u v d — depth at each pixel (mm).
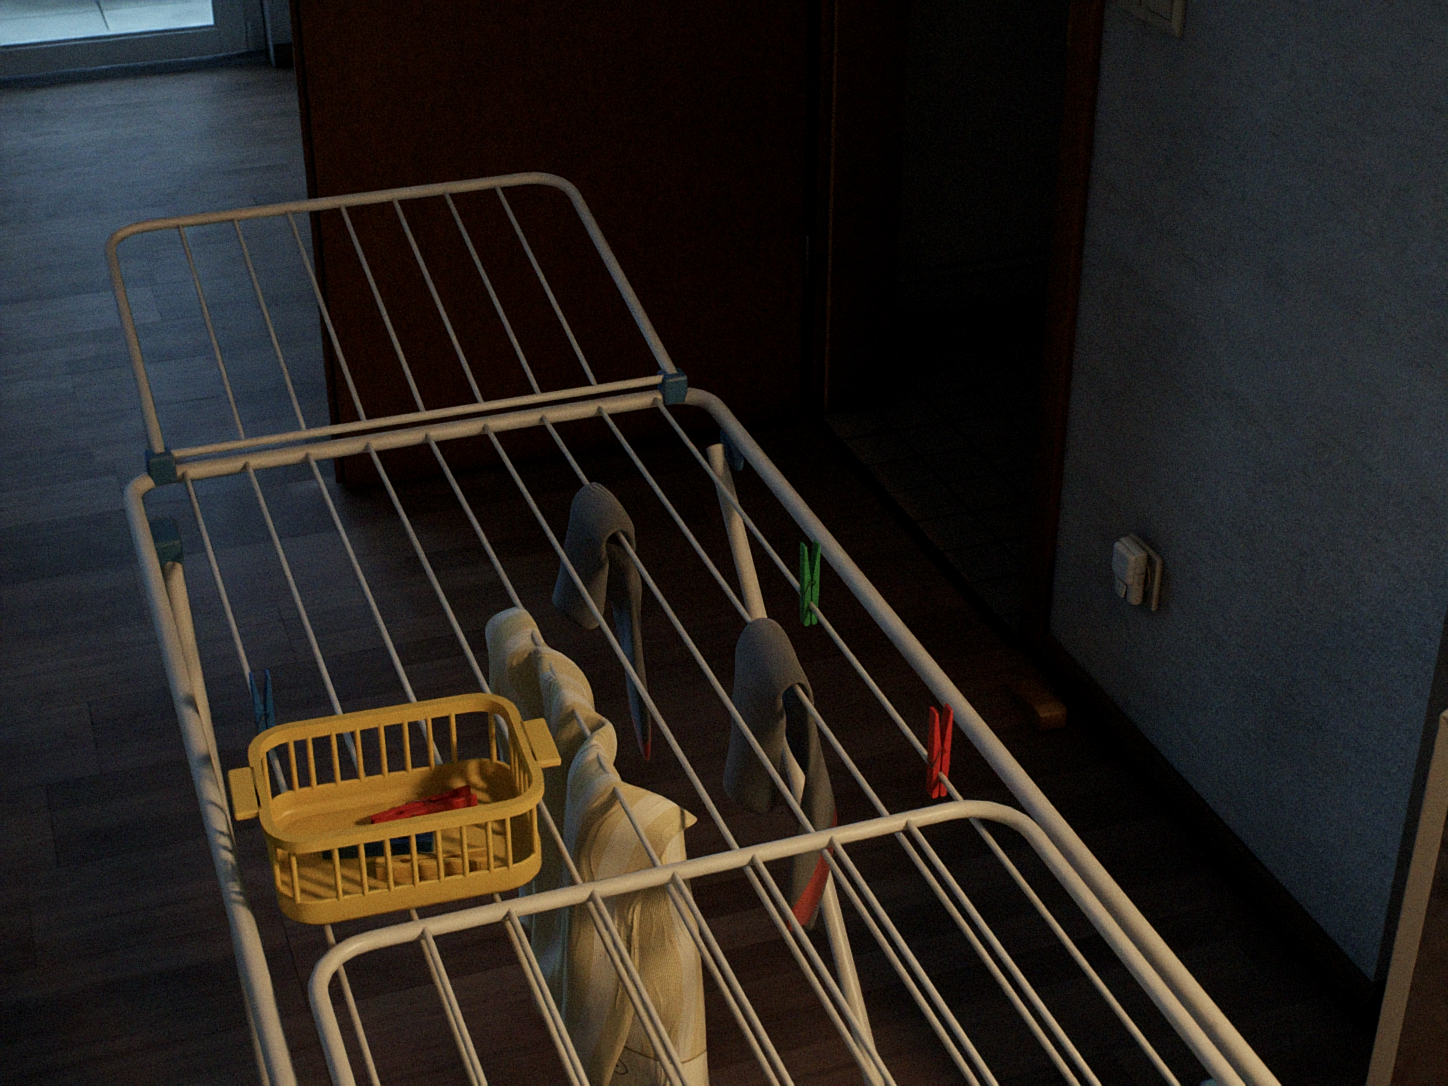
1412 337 2276
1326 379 2438
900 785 3000
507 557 3545
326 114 3408
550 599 3430
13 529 3630
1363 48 2272
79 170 5116
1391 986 1770
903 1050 2548
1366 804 2507
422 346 3653
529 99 3509
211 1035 2574
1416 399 2288
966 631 3345
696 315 3801
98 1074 2518
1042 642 3234
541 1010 1301
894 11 3657
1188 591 2815
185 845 2889
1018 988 2641
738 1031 2577
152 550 1775
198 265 4614
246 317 4379
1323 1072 2515
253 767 1392
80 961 2689
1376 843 2501
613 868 1512
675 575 3494
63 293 4487
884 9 3649
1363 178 2310
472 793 1481
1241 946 2707
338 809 1465
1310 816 2626
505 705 1452
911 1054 2543
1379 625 2421
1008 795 2980
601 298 3723
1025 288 4423
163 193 4984
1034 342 4263
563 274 3677
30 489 3751
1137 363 2840
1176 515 2811
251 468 1901
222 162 5160
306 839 1327
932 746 1496
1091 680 3117
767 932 2733
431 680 3231
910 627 3355
